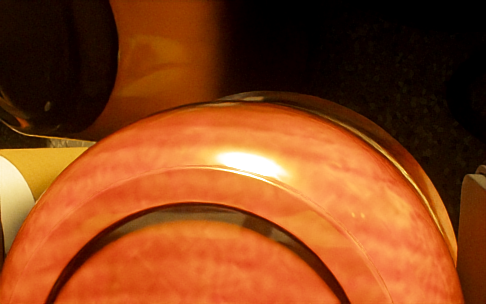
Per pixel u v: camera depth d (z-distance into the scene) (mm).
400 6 270
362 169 99
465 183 111
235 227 92
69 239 93
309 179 94
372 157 104
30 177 323
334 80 311
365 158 102
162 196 92
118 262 94
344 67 308
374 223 93
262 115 103
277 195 89
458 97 274
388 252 92
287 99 159
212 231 92
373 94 302
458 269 114
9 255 105
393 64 295
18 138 437
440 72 284
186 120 101
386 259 92
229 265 92
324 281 90
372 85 302
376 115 302
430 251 97
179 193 91
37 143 428
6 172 318
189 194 91
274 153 95
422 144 292
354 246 88
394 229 94
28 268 94
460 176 285
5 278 102
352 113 160
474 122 272
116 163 99
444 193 289
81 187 99
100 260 94
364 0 275
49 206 101
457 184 286
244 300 91
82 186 99
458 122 277
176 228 93
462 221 112
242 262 91
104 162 100
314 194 93
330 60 311
